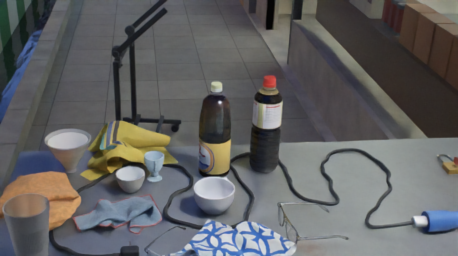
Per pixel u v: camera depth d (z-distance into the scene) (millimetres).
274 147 1590
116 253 1259
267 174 1620
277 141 1590
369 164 1691
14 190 1453
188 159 1677
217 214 1436
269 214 1451
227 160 1574
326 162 1692
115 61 3429
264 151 1588
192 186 1551
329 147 1774
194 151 1720
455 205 1519
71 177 1567
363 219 1447
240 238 1299
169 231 1374
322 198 1524
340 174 1635
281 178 1604
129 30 3793
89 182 1549
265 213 1454
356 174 1639
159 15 3311
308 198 1504
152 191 1522
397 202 1521
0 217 1387
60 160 1546
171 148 1731
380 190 1569
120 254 1255
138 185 1493
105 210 1390
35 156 1659
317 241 1362
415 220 1393
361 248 1345
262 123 1557
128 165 1625
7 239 1325
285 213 1457
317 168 1660
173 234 1365
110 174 1589
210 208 1408
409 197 1544
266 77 1536
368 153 1730
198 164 1599
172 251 1310
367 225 1413
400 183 1605
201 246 1251
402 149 1781
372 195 1546
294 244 1328
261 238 1329
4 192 1484
